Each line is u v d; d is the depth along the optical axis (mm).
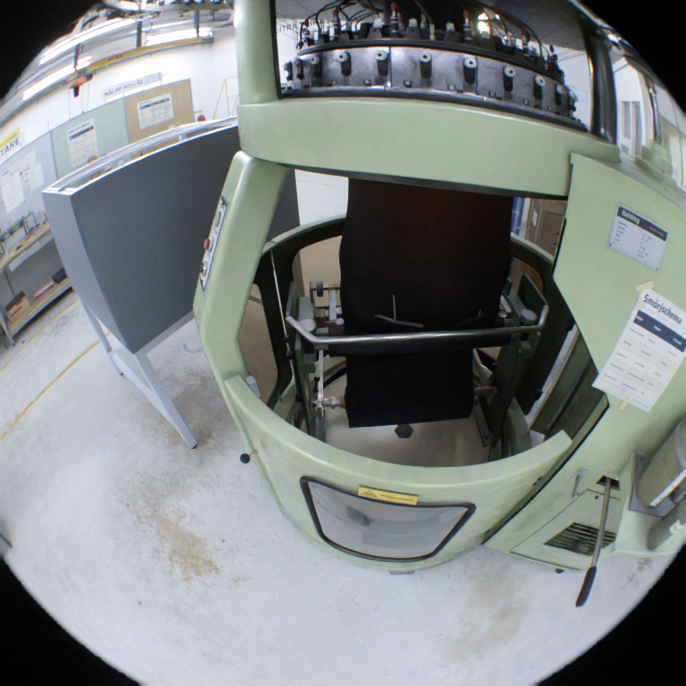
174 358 2259
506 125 346
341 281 1011
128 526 1318
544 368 1384
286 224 1722
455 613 1003
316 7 613
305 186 4813
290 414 1743
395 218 741
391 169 427
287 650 907
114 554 1168
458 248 755
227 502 1489
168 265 1239
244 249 665
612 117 415
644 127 1328
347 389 1350
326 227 1522
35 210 2622
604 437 562
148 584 1082
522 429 1534
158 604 1004
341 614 1061
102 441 1713
